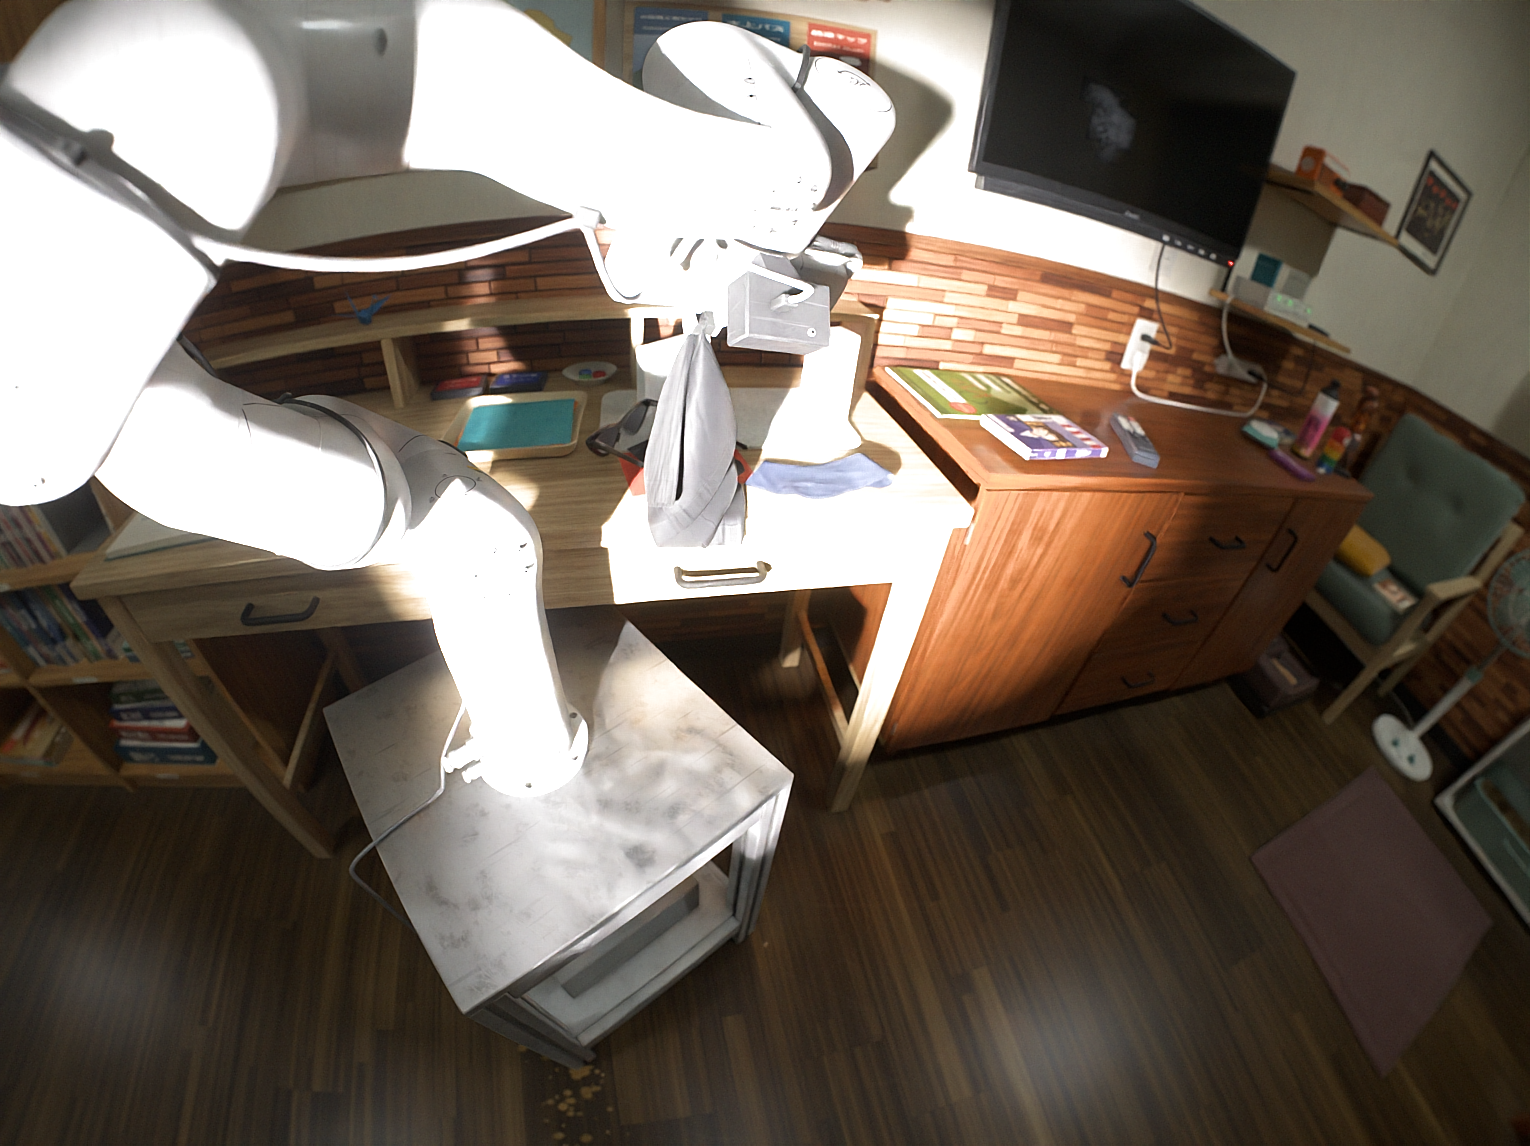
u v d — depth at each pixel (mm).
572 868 493
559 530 578
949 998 879
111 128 77
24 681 663
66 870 748
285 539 271
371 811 502
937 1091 755
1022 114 695
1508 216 862
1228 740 1351
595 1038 693
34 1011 535
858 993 887
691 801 559
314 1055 671
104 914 717
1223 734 1367
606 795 555
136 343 121
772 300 356
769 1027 836
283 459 251
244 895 844
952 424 846
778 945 948
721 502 607
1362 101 704
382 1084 668
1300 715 1432
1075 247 931
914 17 631
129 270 104
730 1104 734
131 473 194
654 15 569
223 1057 617
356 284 733
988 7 622
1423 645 1314
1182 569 982
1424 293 1084
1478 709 1184
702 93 232
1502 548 1051
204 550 509
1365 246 965
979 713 1139
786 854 1088
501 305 792
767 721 1333
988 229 891
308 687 1112
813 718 1349
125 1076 529
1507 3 500
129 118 79
